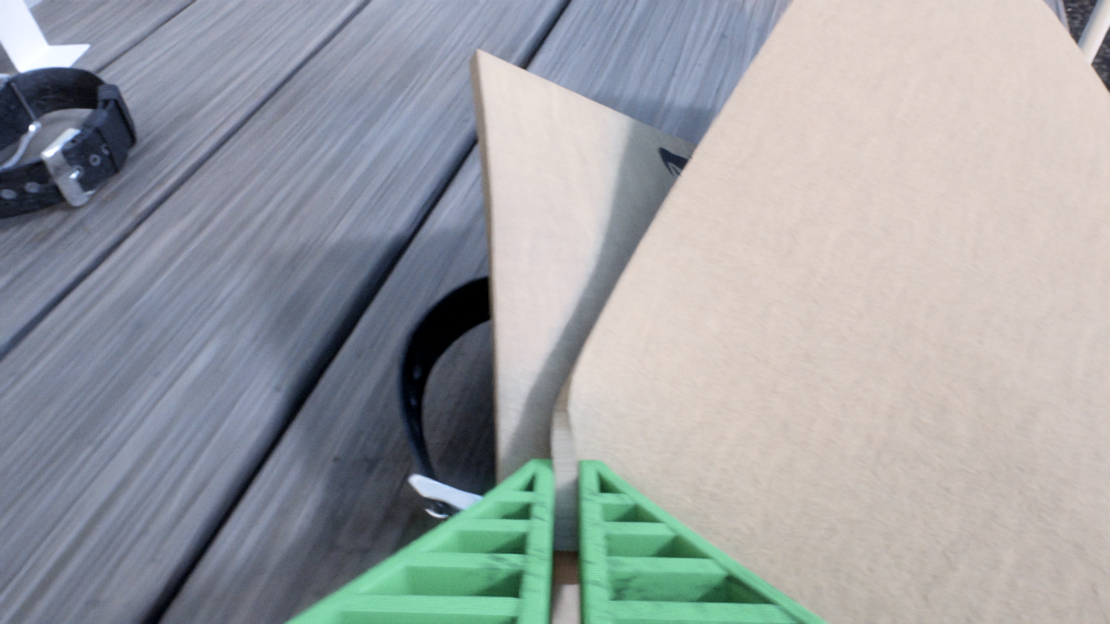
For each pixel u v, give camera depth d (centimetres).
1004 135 14.4
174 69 33.1
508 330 13.4
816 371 12.5
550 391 13.3
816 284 13.2
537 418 13.1
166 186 27.0
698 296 13.3
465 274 21.8
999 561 10.5
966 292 12.7
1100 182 13.8
